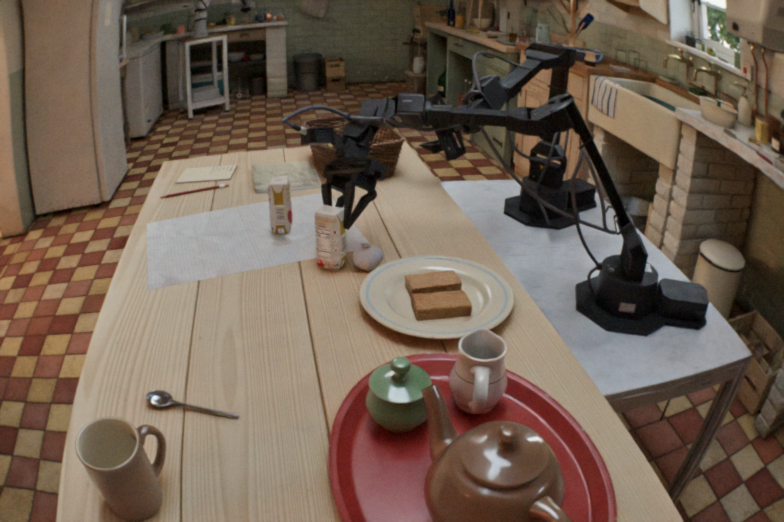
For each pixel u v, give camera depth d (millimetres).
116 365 727
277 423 653
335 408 680
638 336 968
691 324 980
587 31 3381
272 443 623
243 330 817
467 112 934
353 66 6285
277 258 1011
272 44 5472
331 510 541
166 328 813
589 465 574
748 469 1367
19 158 2764
